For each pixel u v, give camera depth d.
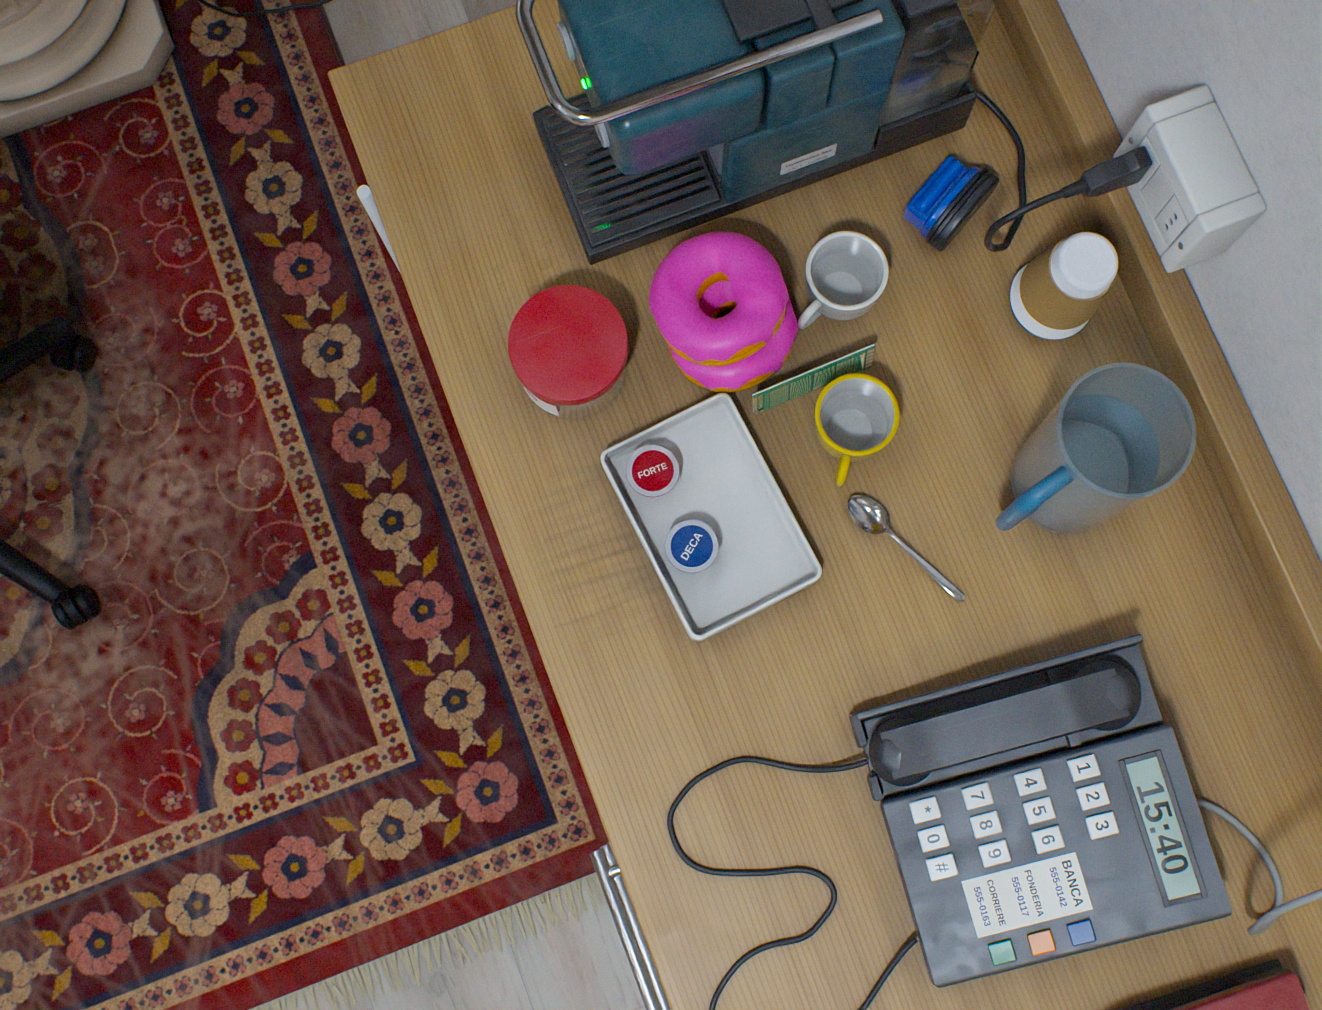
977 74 1.224
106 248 2.138
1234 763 1.120
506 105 1.220
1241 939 1.097
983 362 1.179
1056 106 1.187
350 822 1.988
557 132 1.178
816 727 1.126
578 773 2.000
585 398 1.107
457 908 1.967
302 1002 1.948
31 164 2.162
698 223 1.189
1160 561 1.149
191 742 2.008
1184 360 1.130
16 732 2.010
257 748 2.006
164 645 2.032
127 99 2.181
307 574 2.050
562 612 1.142
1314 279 0.968
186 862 1.978
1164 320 1.138
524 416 1.171
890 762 1.076
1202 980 1.091
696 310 1.108
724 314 1.186
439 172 1.209
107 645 2.032
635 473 1.132
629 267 1.194
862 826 1.112
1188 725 1.126
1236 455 1.113
